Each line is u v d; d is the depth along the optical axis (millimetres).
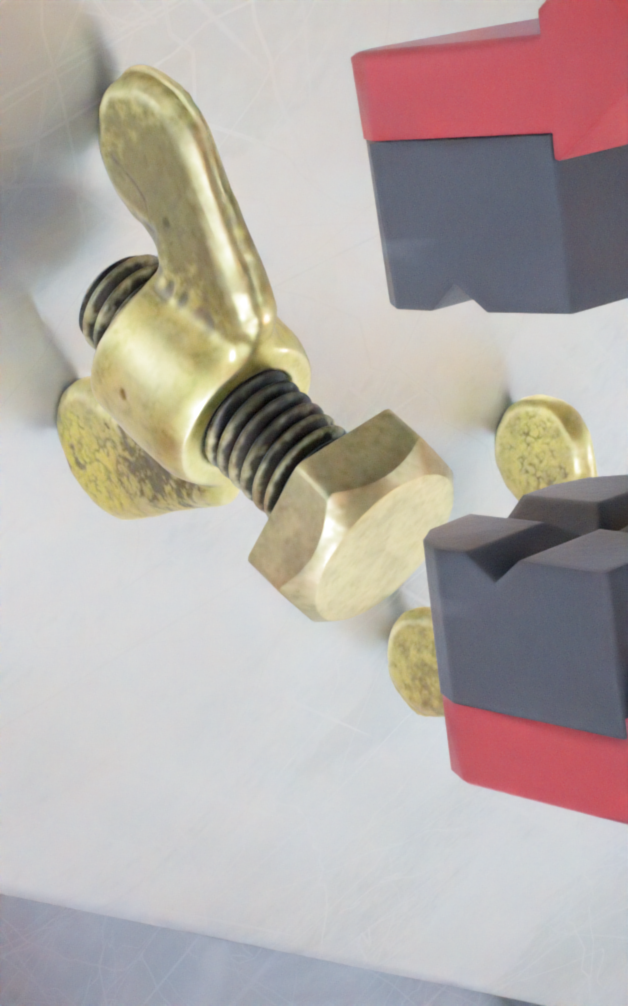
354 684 255
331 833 278
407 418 224
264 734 248
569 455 232
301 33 174
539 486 235
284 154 183
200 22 165
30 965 610
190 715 233
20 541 192
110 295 168
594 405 251
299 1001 580
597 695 131
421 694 250
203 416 162
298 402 164
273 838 267
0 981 612
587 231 126
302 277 196
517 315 226
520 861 332
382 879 299
